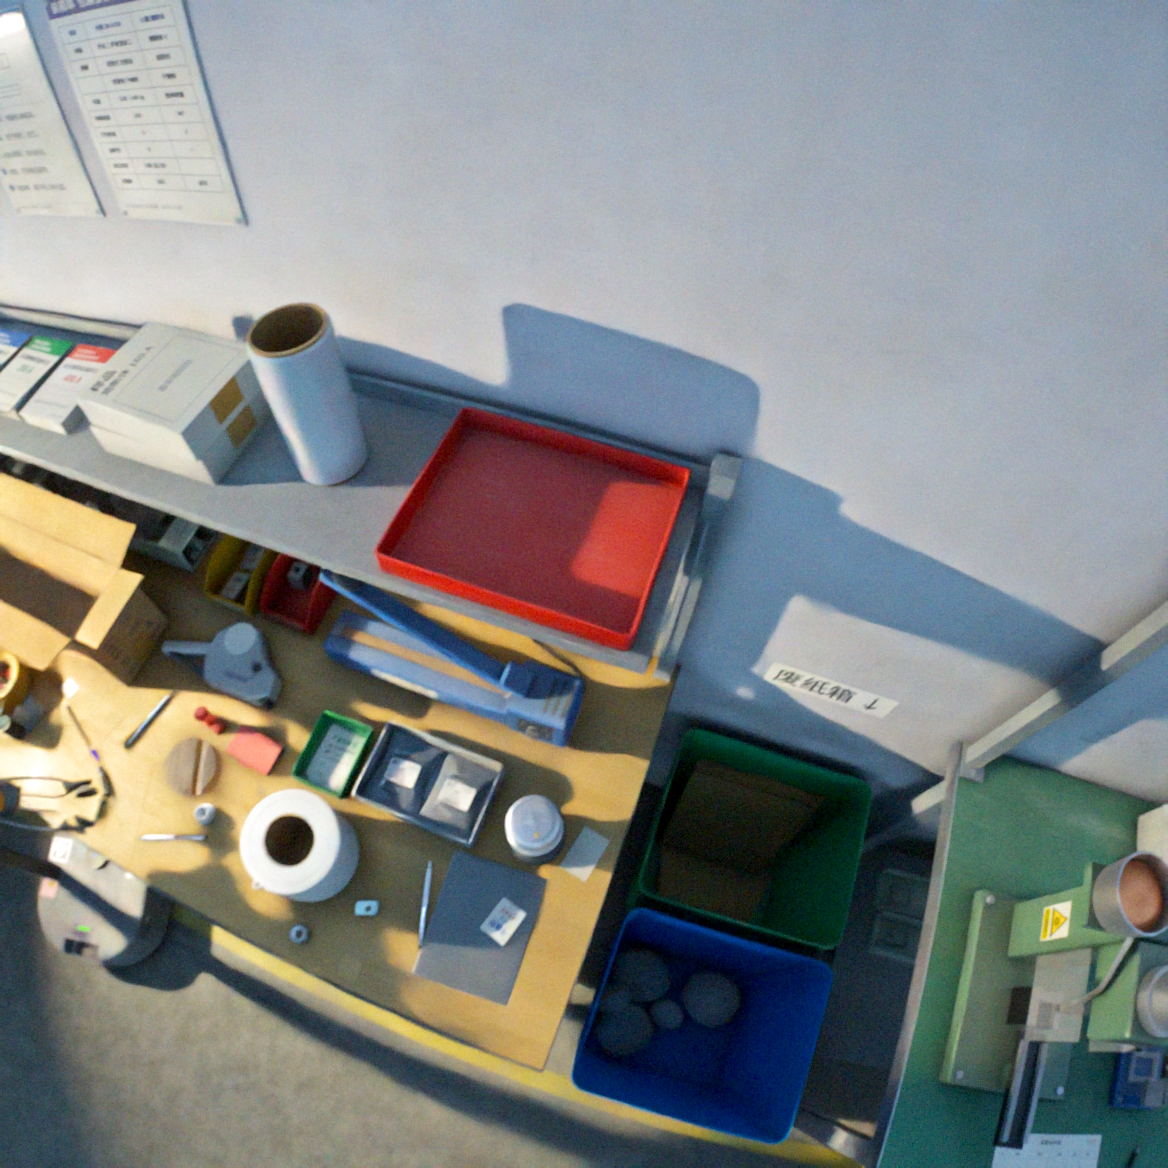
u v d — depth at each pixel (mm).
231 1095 1394
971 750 1070
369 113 527
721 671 1189
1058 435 571
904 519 743
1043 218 419
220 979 1537
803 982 1249
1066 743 999
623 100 464
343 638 1136
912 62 367
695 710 1360
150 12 455
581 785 1097
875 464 693
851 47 374
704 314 616
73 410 811
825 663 1054
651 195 529
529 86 473
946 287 502
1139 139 336
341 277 712
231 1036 1469
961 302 507
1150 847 960
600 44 428
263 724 1119
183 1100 1370
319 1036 1493
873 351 583
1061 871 987
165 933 1578
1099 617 742
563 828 994
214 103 544
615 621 704
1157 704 828
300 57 487
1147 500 580
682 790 1678
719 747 1398
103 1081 1360
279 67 499
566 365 728
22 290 894
